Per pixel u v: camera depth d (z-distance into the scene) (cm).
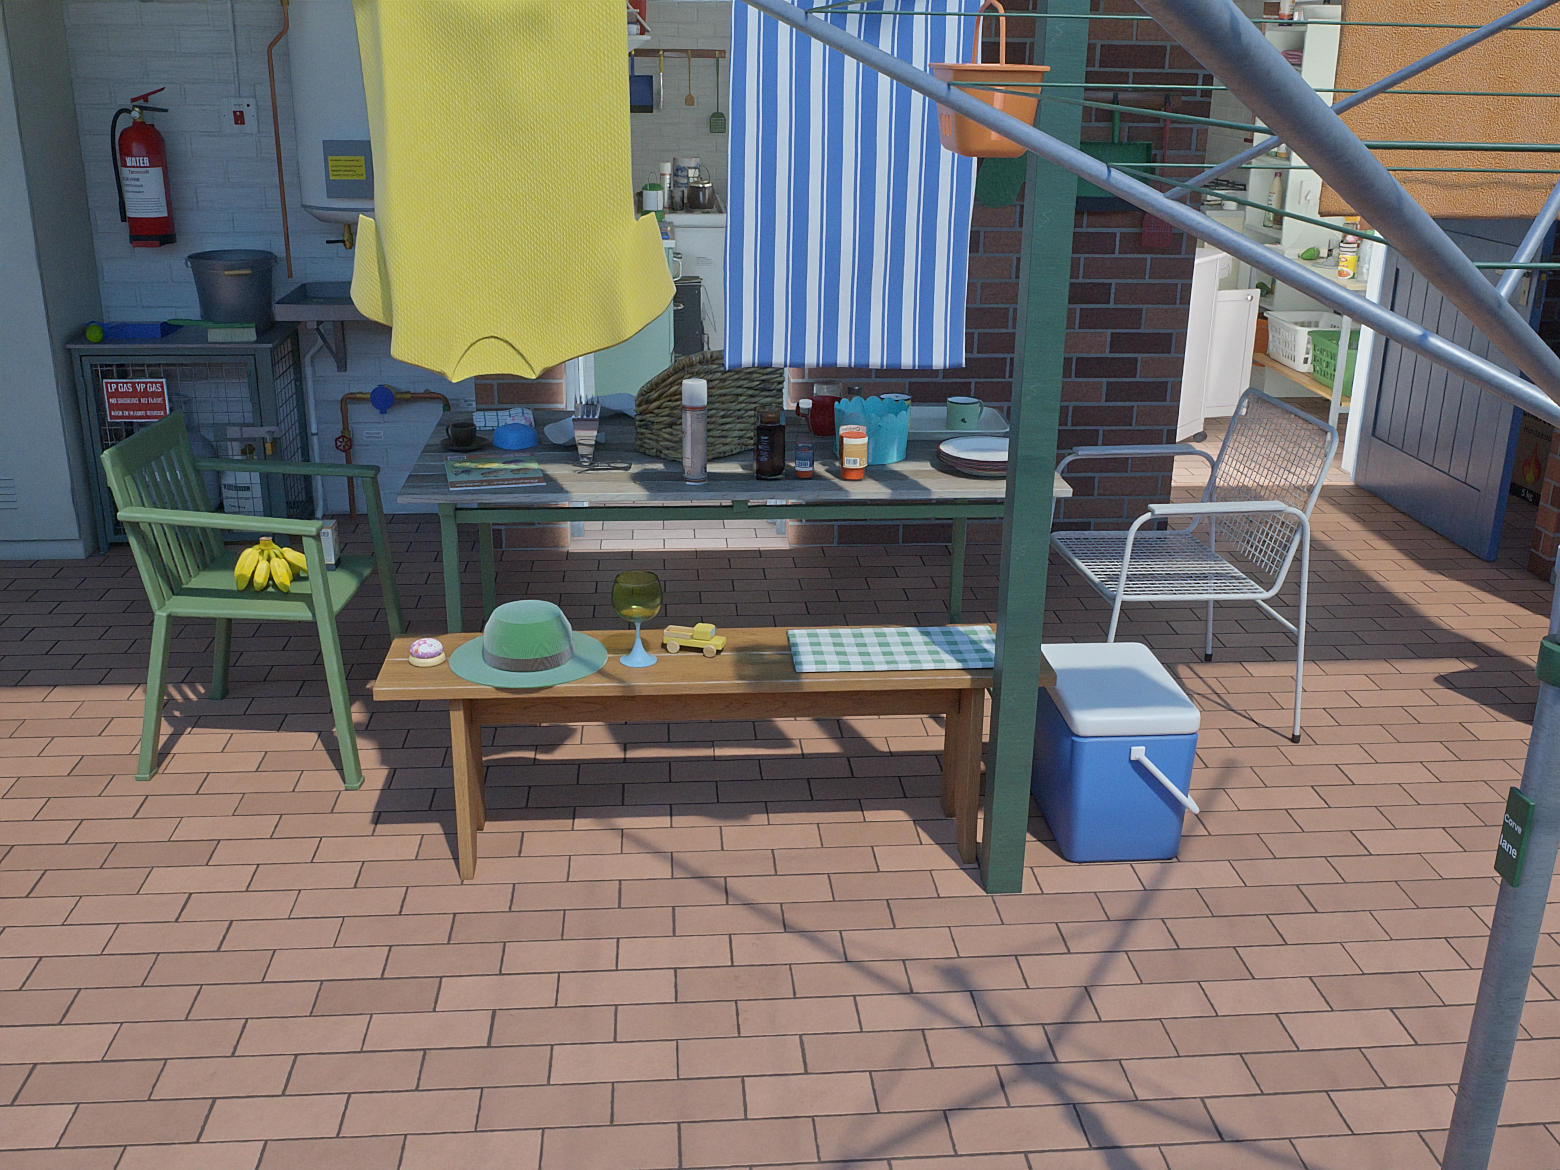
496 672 309.1
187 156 513.6
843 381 515.3
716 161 948.8
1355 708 410.3
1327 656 445.2
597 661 315.7
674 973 288.7
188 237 522.7
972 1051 267.7
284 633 448.6
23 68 462.1
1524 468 603.0
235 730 385.7
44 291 477.9
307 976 285.5
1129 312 515.9
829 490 336.5
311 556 338.3
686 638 320.6
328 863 324.6
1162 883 322.7
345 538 534.0
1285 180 790.3
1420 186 218.8
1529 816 154.7
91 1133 243.3
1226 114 911.2
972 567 515.7
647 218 268.5
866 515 343.7
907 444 376.2
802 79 262.5
